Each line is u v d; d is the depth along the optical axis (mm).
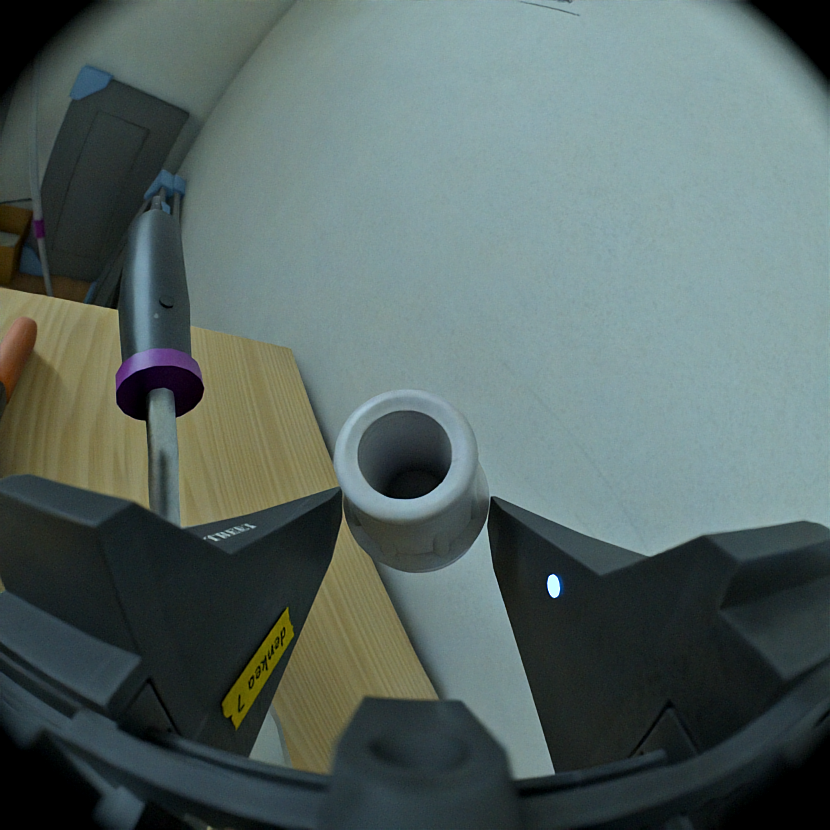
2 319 122
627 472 172
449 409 73
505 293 223
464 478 67
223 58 749
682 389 158
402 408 75
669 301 163
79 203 786
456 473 68
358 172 326
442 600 232
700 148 146
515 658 196
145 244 130
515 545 80
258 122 547
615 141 179
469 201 244
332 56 418
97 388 160
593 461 184
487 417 225
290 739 128
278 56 592
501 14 234
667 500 158
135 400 109
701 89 139
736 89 125
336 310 320
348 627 196
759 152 124
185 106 825
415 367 261
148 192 781
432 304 257
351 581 220
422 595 242
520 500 207
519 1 221
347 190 333
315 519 80
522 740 182
